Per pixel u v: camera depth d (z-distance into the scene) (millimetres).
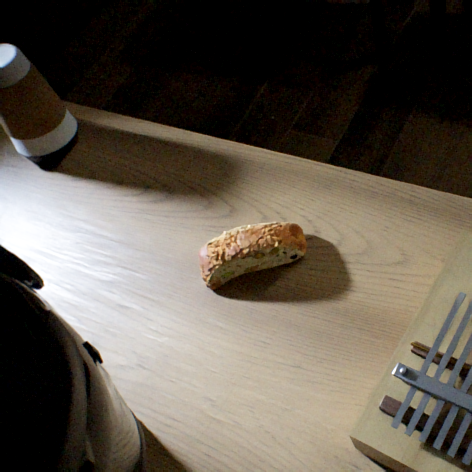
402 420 405
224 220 564
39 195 617
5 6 2398
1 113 589
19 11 2364
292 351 483
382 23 1803
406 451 396
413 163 1670
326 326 491
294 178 579
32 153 623
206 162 607
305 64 1953
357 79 1880
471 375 407
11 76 566
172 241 560
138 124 652
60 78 2102
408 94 1813
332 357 476
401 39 1949
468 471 383
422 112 1766
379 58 1916
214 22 2142
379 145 1723
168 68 2044
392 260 515
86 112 675
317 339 486
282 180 580
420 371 414
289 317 500
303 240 525
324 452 437
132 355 503
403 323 482
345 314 494
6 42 2265
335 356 476
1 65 559
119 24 2220
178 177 602
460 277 457
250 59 2006
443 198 541
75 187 616
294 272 523
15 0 2411
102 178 617
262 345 490
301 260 528
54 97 611
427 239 521
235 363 485
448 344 430
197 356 494
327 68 1927
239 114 1875
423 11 2006
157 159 620
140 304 529
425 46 1914
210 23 2143
